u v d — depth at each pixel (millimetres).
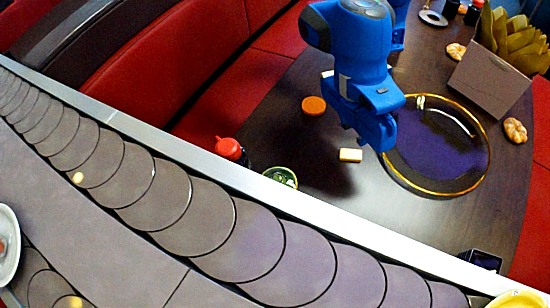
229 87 1174
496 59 567
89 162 380
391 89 446
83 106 427
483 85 666
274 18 1382
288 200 331
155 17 738
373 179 661
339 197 649
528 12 1969
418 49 845
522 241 785
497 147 667
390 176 660
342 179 667
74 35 540
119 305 284
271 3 1165
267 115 760
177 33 810
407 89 770
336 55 446
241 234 321
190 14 810
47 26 1203
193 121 1113
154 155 386
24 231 333
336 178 669
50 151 397
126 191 355
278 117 755
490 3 2193
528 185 607
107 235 325
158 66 823
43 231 331
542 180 875
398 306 269
